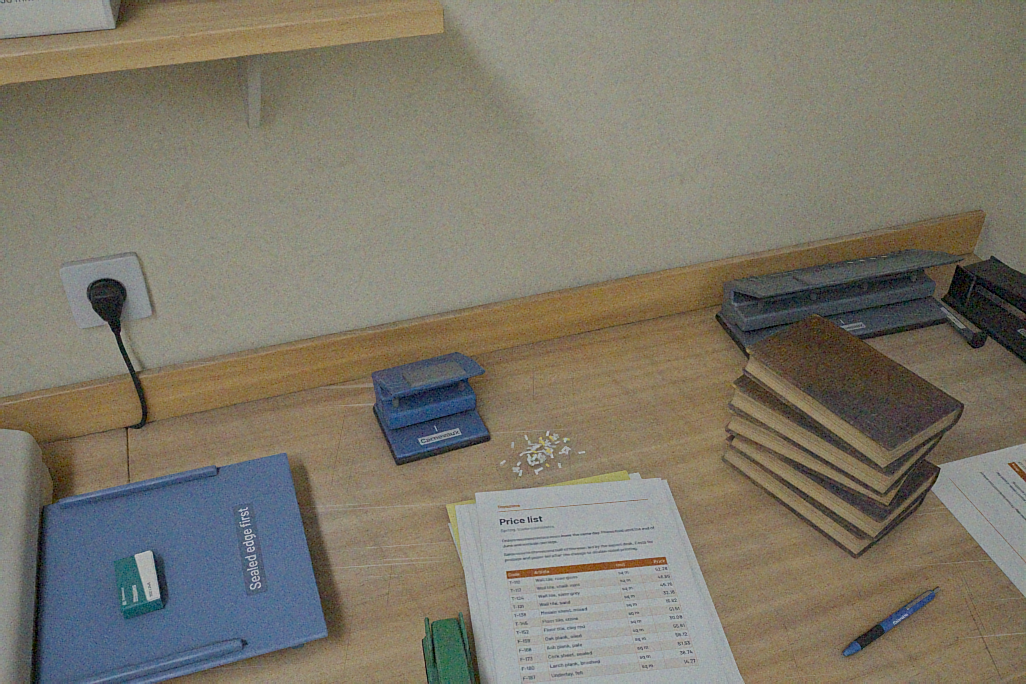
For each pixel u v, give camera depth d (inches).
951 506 41.79
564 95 44.17
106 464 43.37
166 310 43.76
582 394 47.60
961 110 52.92
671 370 49.16
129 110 38.03
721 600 37.78
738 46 45.73
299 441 44.72
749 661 35.58
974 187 56.87
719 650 35.71
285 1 29.39
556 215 47.94
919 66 50.12
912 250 53.19
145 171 39.68
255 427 45.45
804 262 54.10
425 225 45.74
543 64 42.91
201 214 41.62
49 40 26.67
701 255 52.74
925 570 39.03
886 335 51.72
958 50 50.36
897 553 39.73
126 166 39.29
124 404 44.57
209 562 36.78
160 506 39.03
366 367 48.06
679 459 44.04
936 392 38.27
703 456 44.21
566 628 36.40
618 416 46.33
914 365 49.68
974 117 53.56
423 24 29.25
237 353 45.47
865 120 51.03
